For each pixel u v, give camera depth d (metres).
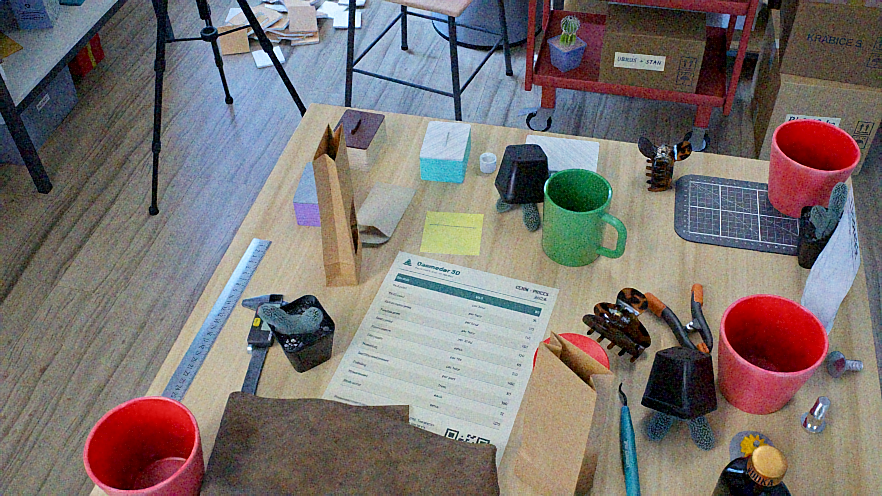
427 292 1.041
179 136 2.719
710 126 2.687
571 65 2.559
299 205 1.102
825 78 2.339
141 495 0.761
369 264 1.076
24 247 2.385
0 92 2.272
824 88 2.326
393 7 3.237
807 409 0.910
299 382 0.953
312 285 1.054
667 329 0.992
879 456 0.868
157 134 2.327
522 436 0.826
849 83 2.329
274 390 0.946
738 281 1.041
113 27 3.197
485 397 0.932
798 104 2.379
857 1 2.191
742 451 0.871
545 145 1.163
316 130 1.269
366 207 1.138
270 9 3.192
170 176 2.583
